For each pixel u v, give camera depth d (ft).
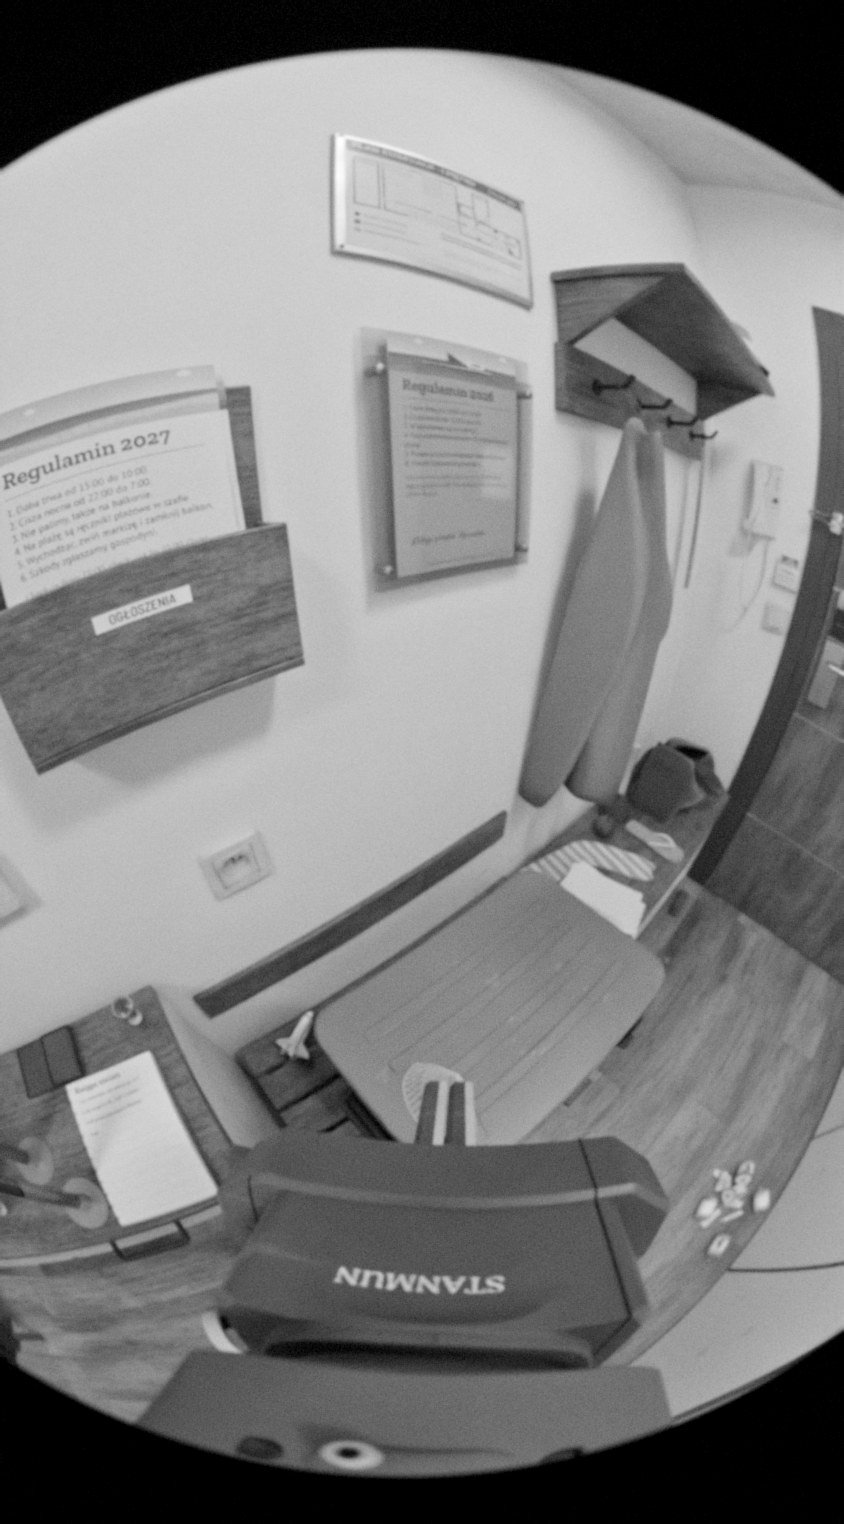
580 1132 2.970
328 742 1.877
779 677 3.438
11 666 0.812
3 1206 0.600
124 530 0.941
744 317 1.736
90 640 0.933
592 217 0.978
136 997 1.693
